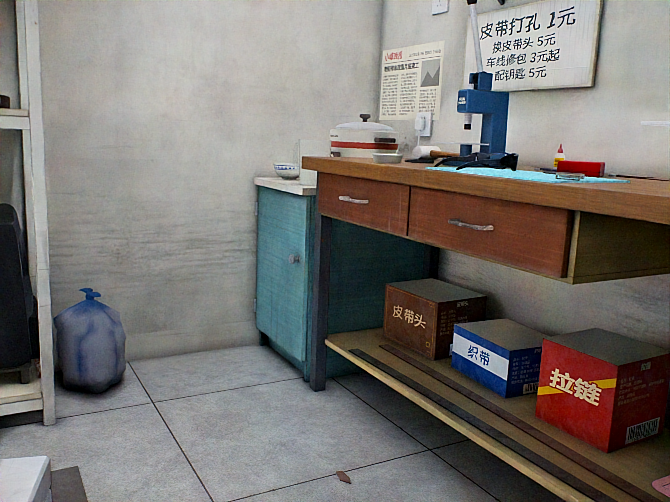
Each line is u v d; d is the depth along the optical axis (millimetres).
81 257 2114
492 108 1677
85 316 1934
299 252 2081
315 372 2043
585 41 1654
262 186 2330
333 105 2471
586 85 1659
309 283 2071
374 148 2198
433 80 2238
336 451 1676
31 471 279
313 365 2052
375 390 2089
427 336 1895
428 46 2253
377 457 1654
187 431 1753
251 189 2366
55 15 1951
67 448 1636
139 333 2255
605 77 1627
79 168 2062
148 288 2242
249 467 1579
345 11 2425
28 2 1554
